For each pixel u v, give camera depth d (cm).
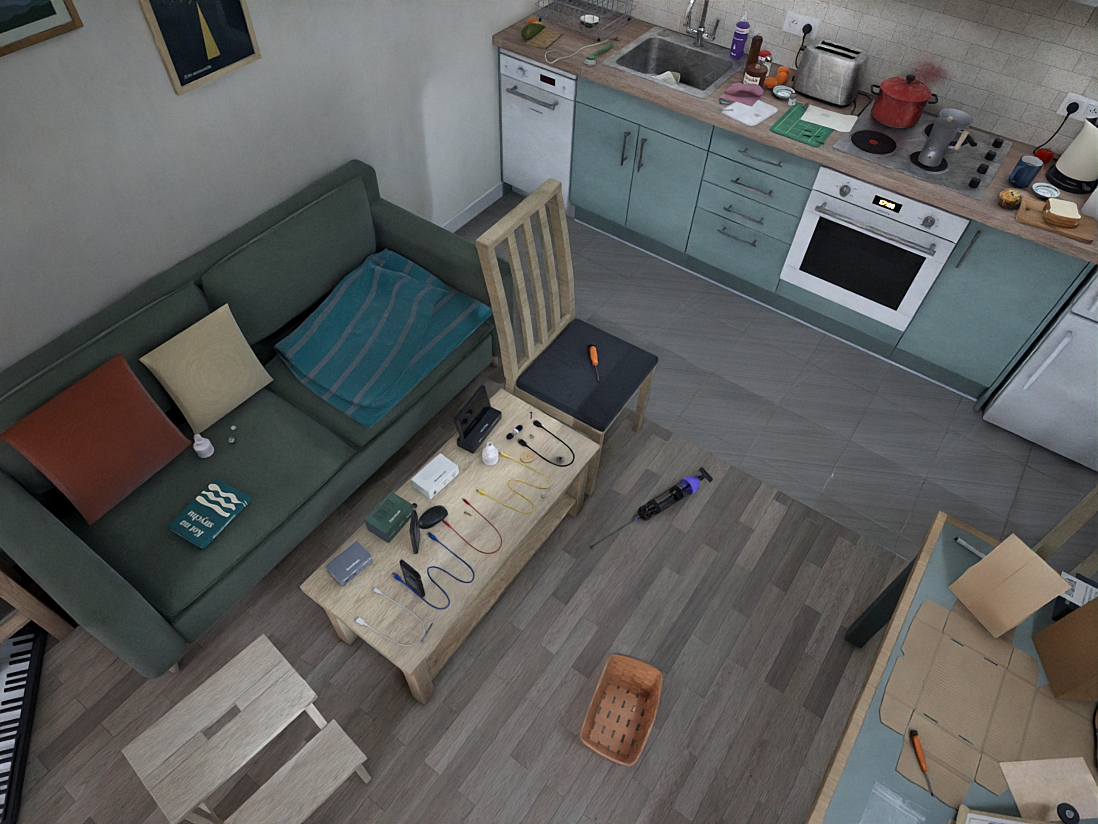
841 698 239.9
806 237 311.3
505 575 250.5
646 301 361.3
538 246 386.6
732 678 243.1
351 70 282.7
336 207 272.4
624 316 354.0
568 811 216.4
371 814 214.4
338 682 238.5
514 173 395.9
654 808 217.6
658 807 217.8
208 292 247.0
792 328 352.0
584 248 386.7
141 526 224.4
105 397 214.7
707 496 288.9
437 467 237.8
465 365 294.6
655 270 376.8
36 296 223.2
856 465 300.8
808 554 273.7
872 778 156.5
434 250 289.0
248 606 254.3
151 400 227.9
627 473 294.9
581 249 386.3
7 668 236.1
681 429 310.2
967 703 167.0
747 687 241.3
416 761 224.0
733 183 315.5
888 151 284.2
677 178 336.2
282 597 256.8
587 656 246.4
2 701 228.7
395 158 327.5
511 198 413.5
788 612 258.6
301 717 231.2
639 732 229.5
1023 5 265.7
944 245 278.1
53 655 241.4
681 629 253.5
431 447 300.4
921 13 286.1
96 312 242.3
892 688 168.7
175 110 231.5
